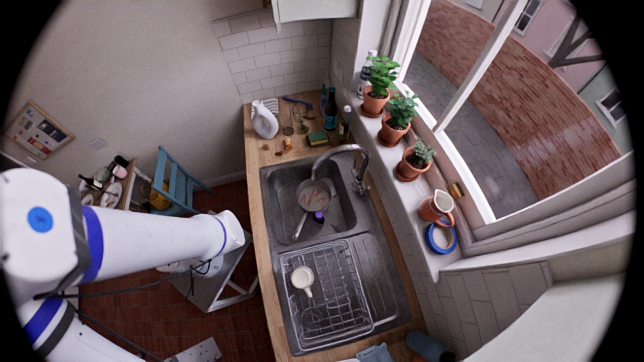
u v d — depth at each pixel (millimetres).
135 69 646
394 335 571
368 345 561
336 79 978
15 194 54
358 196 812
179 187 1362
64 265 89
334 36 802
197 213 1407
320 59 955
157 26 527
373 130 726
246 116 1049
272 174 891
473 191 466
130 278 1415
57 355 81
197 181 1543
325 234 912
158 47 614
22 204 60
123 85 681
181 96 907
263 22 692
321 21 749
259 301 1402
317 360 541
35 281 57
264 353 1218
